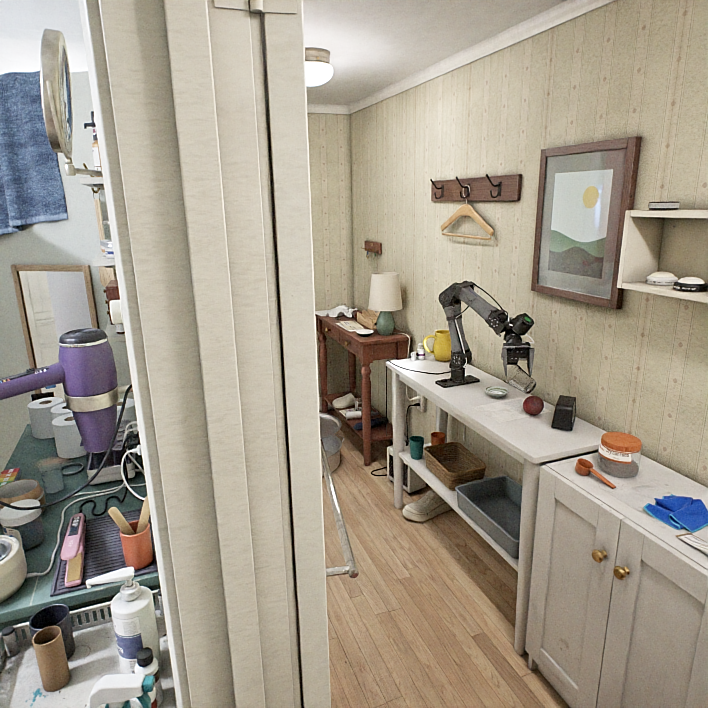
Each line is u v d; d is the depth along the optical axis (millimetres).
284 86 490
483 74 2261
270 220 522
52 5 1582
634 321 1692
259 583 614
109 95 449
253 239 515
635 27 1570
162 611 1112
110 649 1032
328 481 1091
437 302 2851
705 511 1353
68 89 963
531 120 2022
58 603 1077
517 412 2006
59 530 1291
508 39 2066
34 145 1962
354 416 3554
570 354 1973
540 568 1708
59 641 936
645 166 1592
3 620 1046
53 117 840
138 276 487
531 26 1934
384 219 3356
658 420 1652
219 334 516
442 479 2428
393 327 3166
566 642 1643
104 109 450
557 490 1589
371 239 3586
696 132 1436
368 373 3128
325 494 2993
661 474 1584
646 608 1339
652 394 1661
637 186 1625
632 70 1595
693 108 1436
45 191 2006
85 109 1918
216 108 476
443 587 2261
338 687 1807
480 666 1877
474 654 1927
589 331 1873
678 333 1554
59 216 2038
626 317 1719
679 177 1496
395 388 2649
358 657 1924
